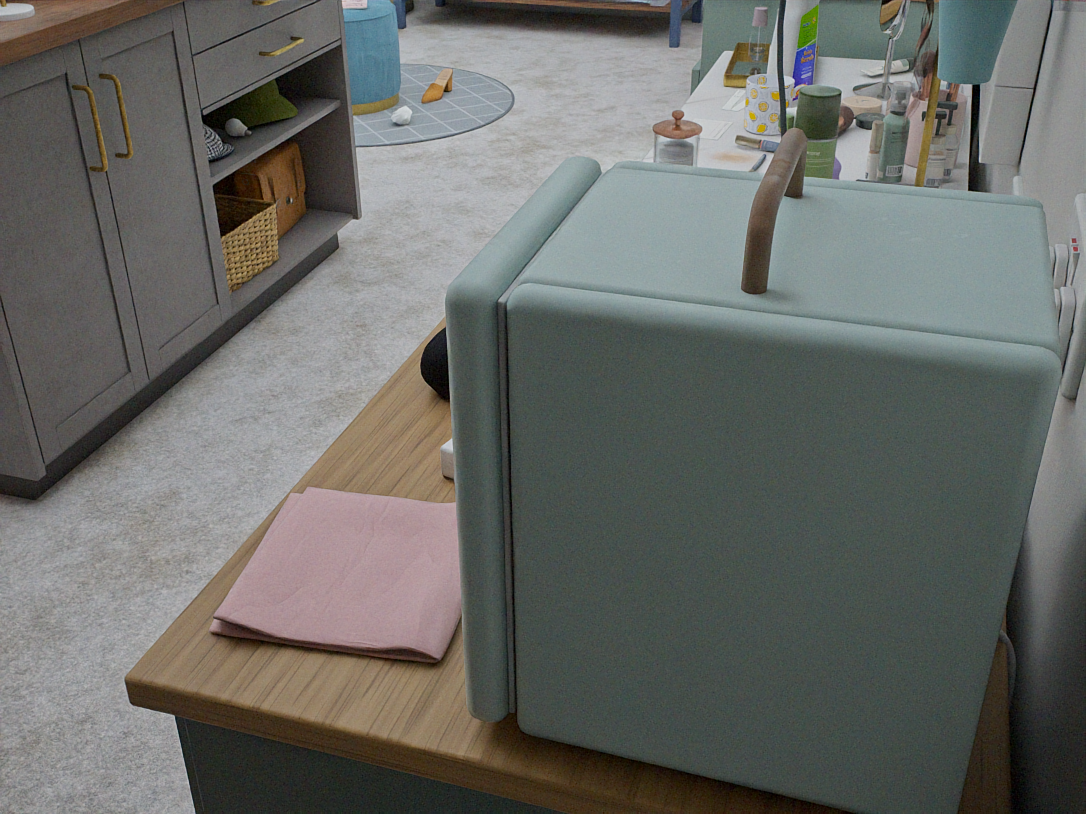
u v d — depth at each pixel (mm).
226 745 721
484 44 5764
